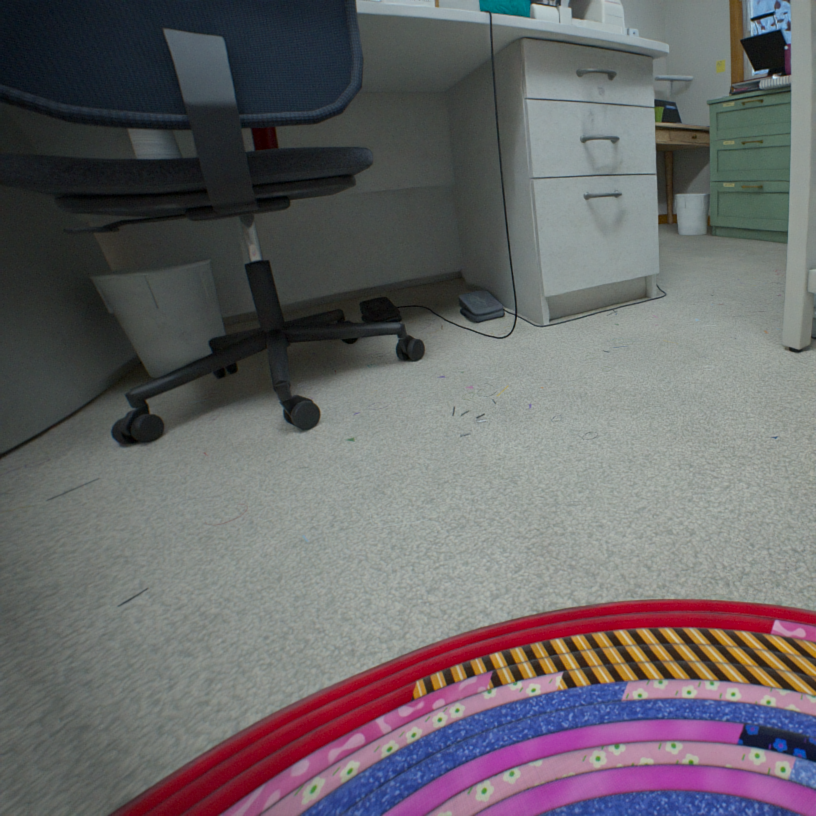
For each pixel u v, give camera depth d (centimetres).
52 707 27.7
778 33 232.6
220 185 52.1
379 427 68.2
